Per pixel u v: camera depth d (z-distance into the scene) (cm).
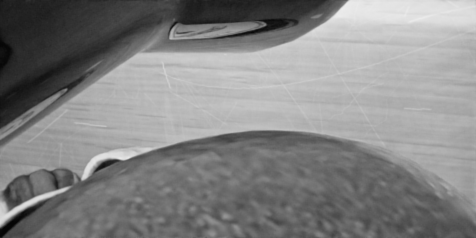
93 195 8.5
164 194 8.1
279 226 7.7
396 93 34.4
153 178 8.4
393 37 33.7
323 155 8.6
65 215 8.4
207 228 7.7
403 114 34.6
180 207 7.9
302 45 35.0
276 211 7.8
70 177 12.4
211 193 8.0
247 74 36.3
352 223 7.8
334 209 7.9
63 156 40.8
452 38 32.9
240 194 8.0
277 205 7.9
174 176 8.3
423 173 8.9
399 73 34.1
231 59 36.3
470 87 33.3
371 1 33.5
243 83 36.5
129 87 38.3
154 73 37.7
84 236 8.0
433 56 33.4
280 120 36.5
